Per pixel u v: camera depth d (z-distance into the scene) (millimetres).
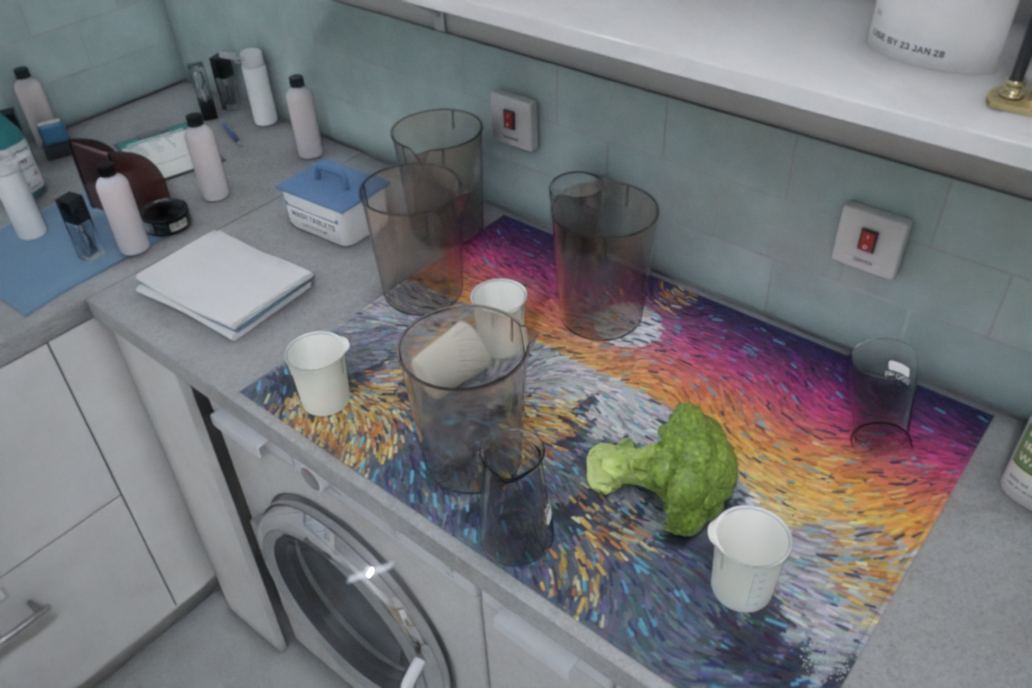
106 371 1528
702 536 1033
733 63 878
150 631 1957
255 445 1371
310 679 1892
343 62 1698
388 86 1649
